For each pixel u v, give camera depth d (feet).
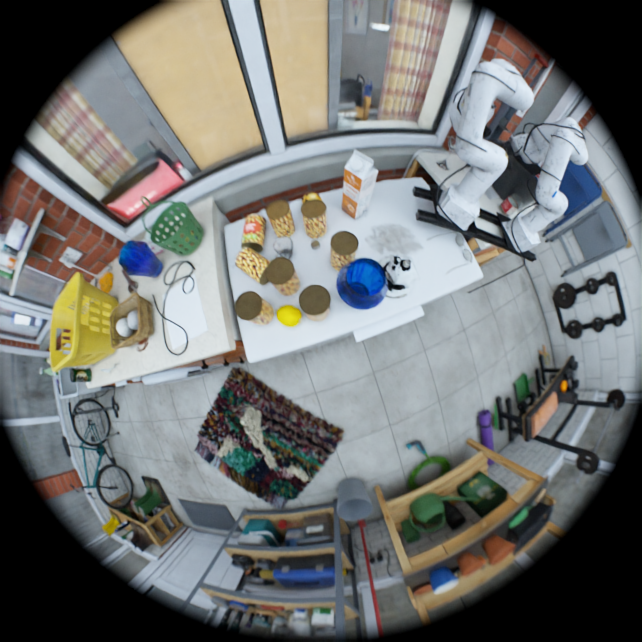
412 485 3.237
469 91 0.521
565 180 1.676
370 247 1.900
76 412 2.282
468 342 4.182
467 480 2.513
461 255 1.836
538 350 3.817
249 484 3.485
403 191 2.084
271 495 3.391
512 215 1.793
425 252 1.861
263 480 3.568
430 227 1.937
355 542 2.415
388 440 3.748
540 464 1.590
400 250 1.878
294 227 1.943
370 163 1.302
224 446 3.753
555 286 3.359
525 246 1.382
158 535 1.880
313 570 1.285
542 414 2.081
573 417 1.691
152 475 3.436
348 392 4.117
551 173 0.617
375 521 3.012
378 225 1.962
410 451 3.611
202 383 4.294
